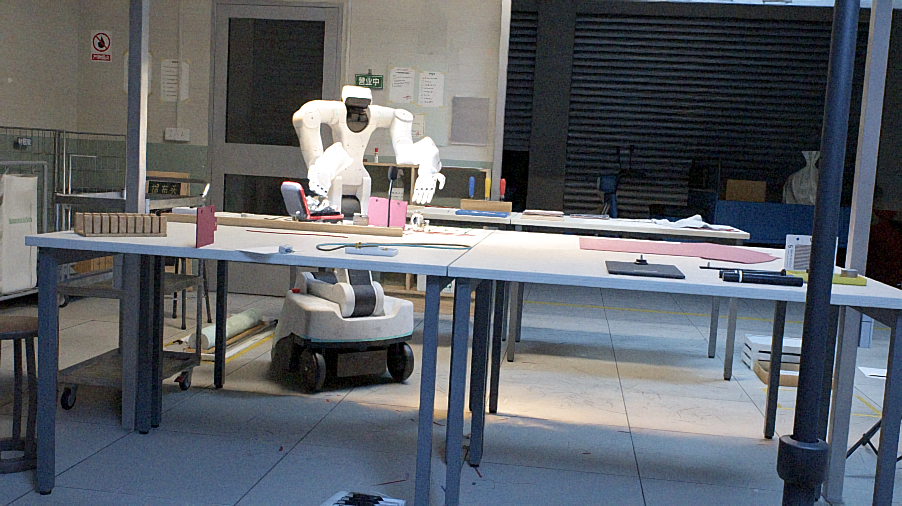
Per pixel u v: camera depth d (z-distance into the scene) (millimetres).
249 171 6406
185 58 6389
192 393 3800
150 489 2715
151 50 6418
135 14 3115
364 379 4208
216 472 2888
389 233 3152
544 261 2612
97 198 3320
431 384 2434
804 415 734
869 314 2488
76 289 3366
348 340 3926
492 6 6068
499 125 6051
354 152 4075
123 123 6498
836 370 2938
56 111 6278
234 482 2810
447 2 6106
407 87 6187
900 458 3282
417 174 6159
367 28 6195
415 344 5074
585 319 6243
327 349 4045
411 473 2979
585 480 3007
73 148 6522
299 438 3282
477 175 6189
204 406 3620
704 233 4520
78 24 6473
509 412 3778
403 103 6202
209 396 3770
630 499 2856
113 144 6523
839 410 2922
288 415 3561
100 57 6472
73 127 6503
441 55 6145
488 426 3564
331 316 3893
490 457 3189
